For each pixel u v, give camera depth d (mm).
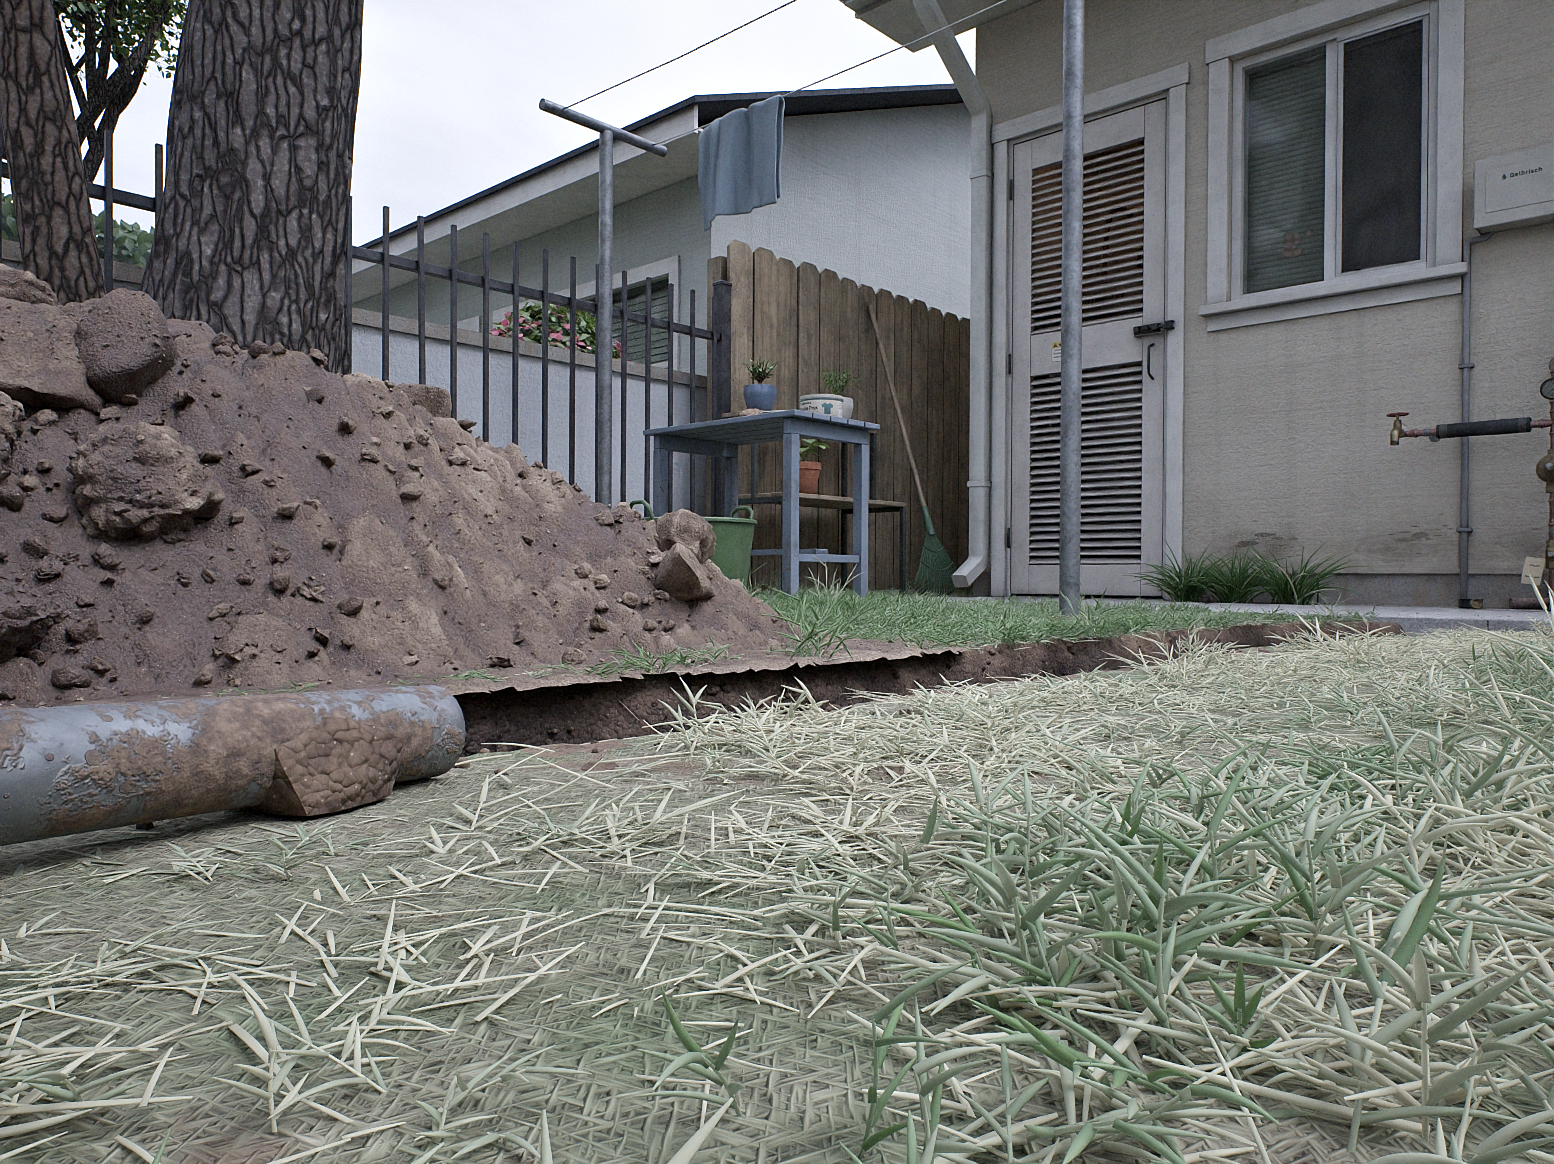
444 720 533
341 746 472
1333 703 901
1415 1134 203
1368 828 403
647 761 609
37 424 1043
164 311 2016
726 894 353
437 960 292
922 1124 206
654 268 7268
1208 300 4109
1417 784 509
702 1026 250
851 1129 204
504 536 1366
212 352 1277
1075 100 2492
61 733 377
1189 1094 183
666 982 270
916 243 8611
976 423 4771
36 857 396
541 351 4022
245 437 1149
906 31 4883
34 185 2390
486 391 3582
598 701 1108
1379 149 3752
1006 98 4738
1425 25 3650
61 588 940
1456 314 3564
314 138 2088
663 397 4493
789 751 625
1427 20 3646
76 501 1009
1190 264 4176
